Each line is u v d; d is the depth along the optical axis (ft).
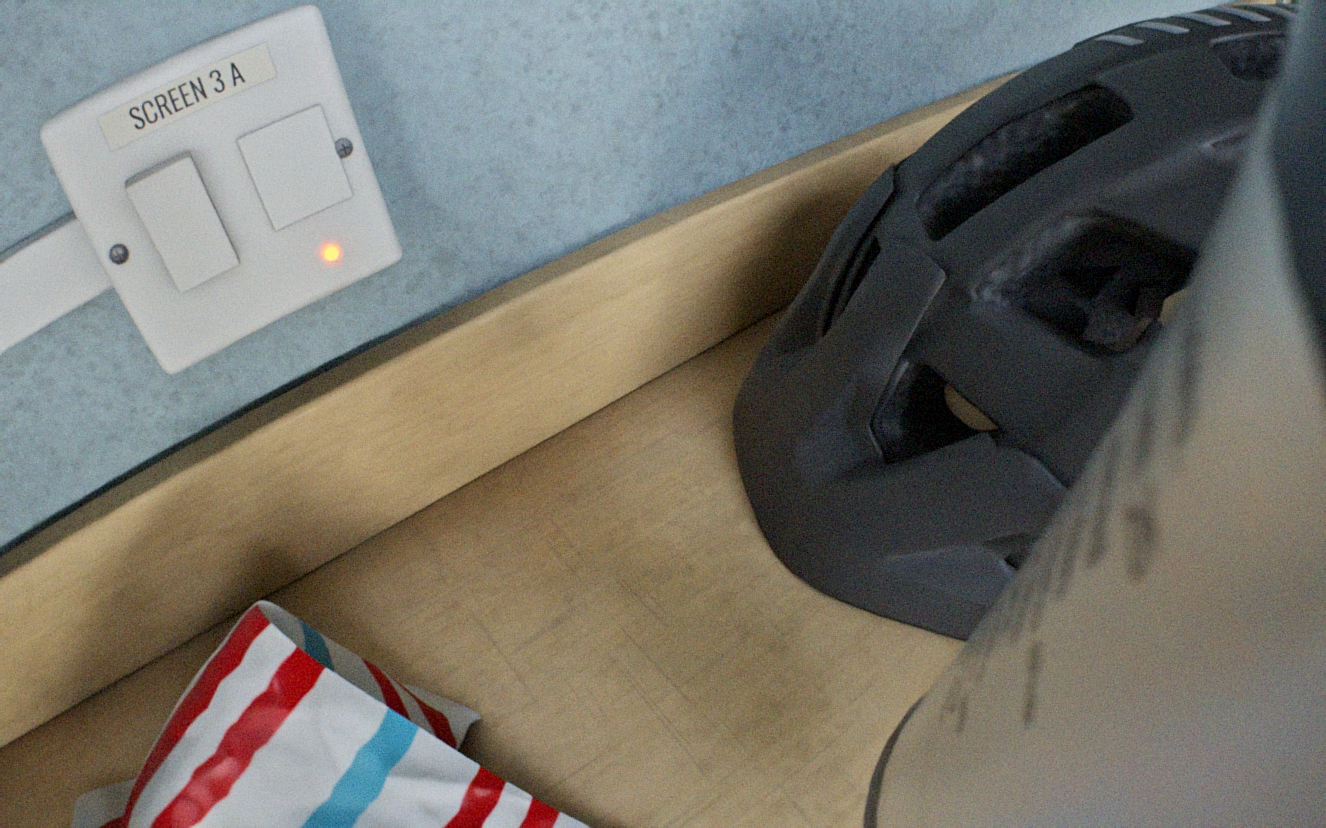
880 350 0.661
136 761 0.648
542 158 0.873
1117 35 0.540
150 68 0.488
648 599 0.771
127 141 0.496
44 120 0.510
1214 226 0.434
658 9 0.860
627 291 0.956
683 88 0.943
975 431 0.709
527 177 0.874
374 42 0.684
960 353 0.598
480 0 0.727
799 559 0.755
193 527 0.727
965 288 0.583
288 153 0.589
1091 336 0.962
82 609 0.670
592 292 0.922
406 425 0.847
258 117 0.560
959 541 0.615
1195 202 0.444
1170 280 0.894
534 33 0.784
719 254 1.022
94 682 0.712
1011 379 0.562
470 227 0.861
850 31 1.065
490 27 0.750
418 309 0.871
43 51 0.479
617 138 0.922
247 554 0.787
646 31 0.867
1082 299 0.942
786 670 0.679
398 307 0.853
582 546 0.843
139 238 0.540
